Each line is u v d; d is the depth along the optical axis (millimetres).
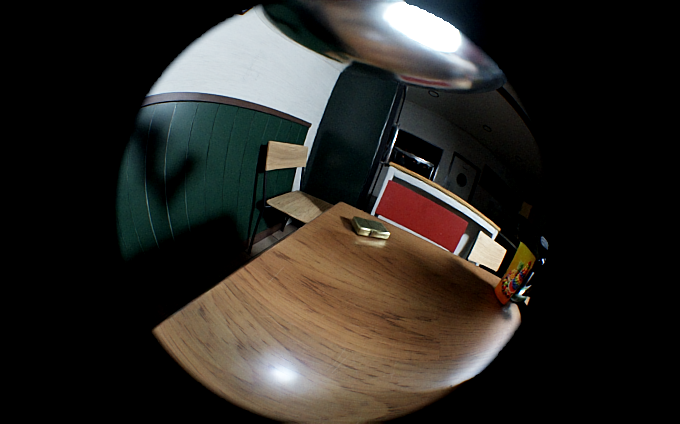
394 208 678
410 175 1033
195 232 566
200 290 553
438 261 222
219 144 536
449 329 86
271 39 335
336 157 1287
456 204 918
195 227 560
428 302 127
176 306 336
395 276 161
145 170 186
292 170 1238
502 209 2324
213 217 672
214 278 689
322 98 1087
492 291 149
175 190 388
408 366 54
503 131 1135
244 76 421
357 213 308
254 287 96
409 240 267
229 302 74
